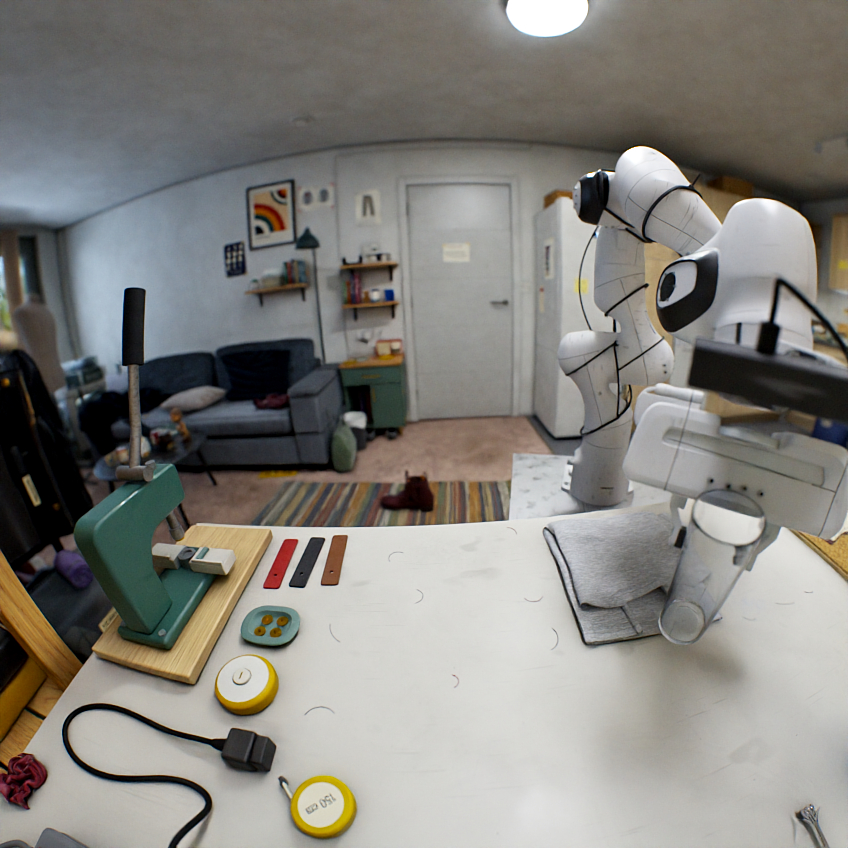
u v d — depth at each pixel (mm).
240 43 958
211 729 233
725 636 296
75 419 2220
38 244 2122
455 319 2896
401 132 2199
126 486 315
